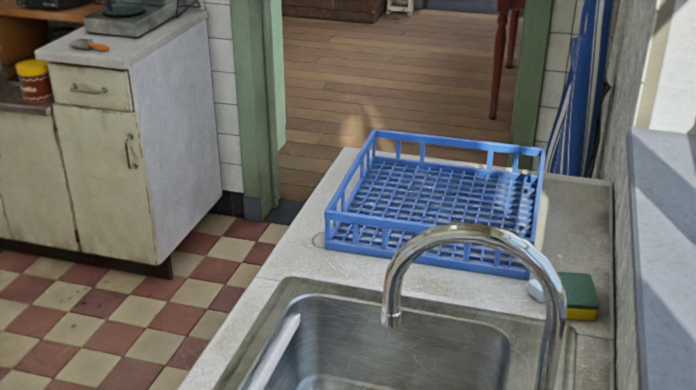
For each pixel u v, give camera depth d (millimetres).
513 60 5057
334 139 3987
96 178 2668
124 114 2503
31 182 2764
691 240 1107
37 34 3040
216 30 2904
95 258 2954
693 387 845
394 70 4889
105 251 2823
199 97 2908
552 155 2316
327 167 3711
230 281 2892
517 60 5062
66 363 2497
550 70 2621
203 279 2902
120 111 2514
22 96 2642
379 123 4166
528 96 2670
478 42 5384
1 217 2893
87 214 2760
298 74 4823
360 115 4261
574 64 2152
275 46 3620
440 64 4988
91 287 2859
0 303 2771
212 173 3116
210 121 3030
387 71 4872
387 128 4109
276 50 3640
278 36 3640
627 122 1577
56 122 2600
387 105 4386
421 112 4299
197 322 2686
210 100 3004
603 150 2184
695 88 1393
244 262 3005
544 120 2707
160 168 2694
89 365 2486
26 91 2574
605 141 2155
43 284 2873
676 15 1343
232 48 2921
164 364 2491
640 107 1437
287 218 3293
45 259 3018
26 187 2782
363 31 5601
